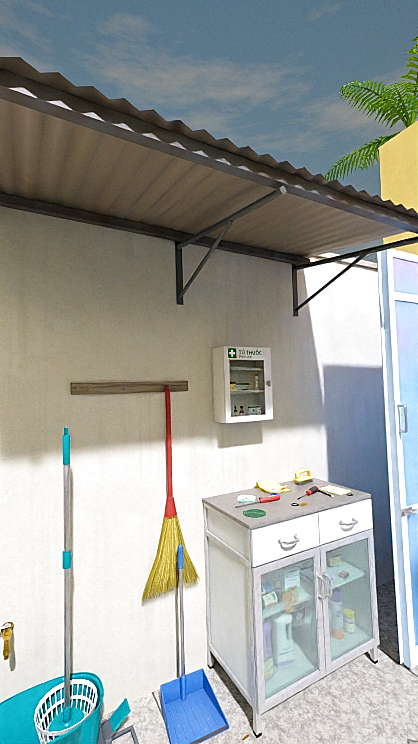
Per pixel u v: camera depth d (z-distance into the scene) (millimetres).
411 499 1901
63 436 1428
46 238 1608
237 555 1616
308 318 2381
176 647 1802
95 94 867
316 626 1669
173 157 1130
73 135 1044
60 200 1558
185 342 1921
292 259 2240
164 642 1773
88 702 1465
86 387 1639
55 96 834
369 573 1868
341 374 2508
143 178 1292
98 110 882
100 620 1631
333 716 1580
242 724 1553
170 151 1003
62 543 1571
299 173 1210
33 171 1266
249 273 2160
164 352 1858
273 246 2079
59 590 1556
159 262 1873
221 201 1462
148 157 1147
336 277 2020
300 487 2068
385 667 1842
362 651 1799
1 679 1438
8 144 1097
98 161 1197
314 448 2342
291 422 2258
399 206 1452
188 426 1902
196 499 1901
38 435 1548
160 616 1770
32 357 1553
